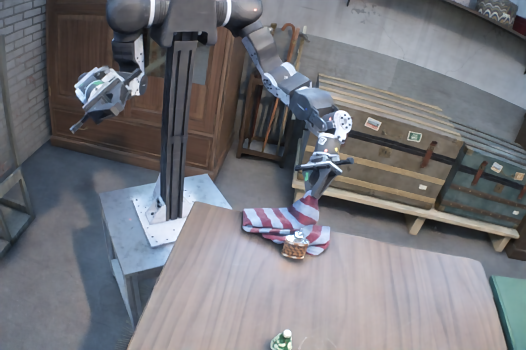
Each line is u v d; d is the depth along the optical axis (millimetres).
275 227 795
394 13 1979
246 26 872
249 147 2485
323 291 694
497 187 1825
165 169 1060
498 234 1947
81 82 679
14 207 1628
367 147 1832
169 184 1103
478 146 1787
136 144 2141
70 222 1709
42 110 2119
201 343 557
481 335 621
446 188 1928
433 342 606
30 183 1884
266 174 2378
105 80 751
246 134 2593
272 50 914
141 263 1021
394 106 1869
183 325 580
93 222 1747
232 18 847
